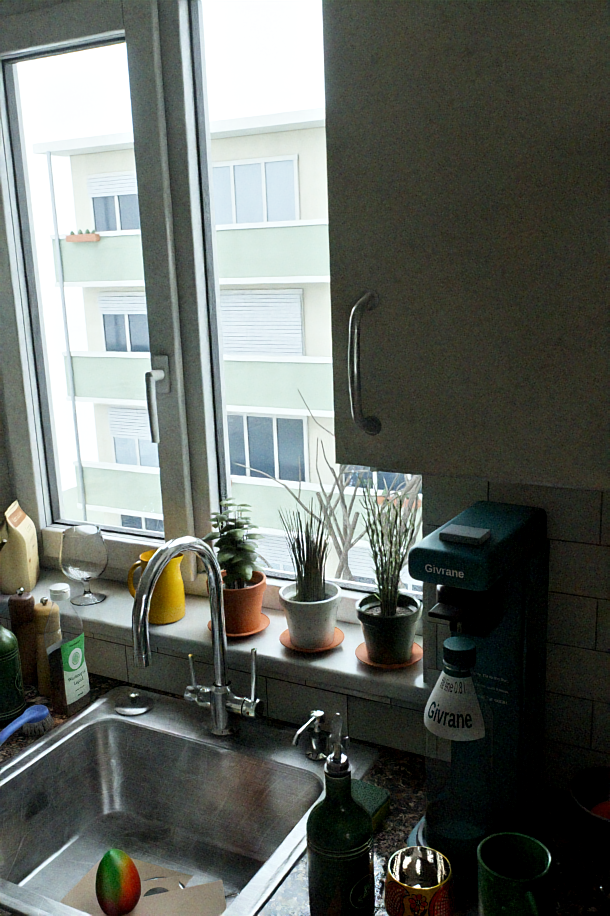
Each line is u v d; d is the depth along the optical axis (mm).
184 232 1523
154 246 1533
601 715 1193
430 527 1252
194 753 1414
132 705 1509
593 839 1073
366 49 815
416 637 1479
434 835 1078
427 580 1000
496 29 757
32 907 1056
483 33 763
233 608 1477
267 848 1373
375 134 829
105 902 1235
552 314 789
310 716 1332
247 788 1374
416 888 953
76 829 1455
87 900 1305
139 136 1496
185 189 1502
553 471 821
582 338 781
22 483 1824
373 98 822
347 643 1466
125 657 1603
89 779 1480
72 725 1468
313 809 978
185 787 1435
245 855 1390
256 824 1376
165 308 1551
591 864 1096
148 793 1477
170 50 1456
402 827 1180
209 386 1596
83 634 1521
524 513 1112
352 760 1336
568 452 810
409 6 788
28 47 1567
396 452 893
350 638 1485
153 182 1504
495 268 804
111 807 1508
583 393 792
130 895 1244
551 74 745
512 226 788
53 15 1524
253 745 1387
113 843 1432
